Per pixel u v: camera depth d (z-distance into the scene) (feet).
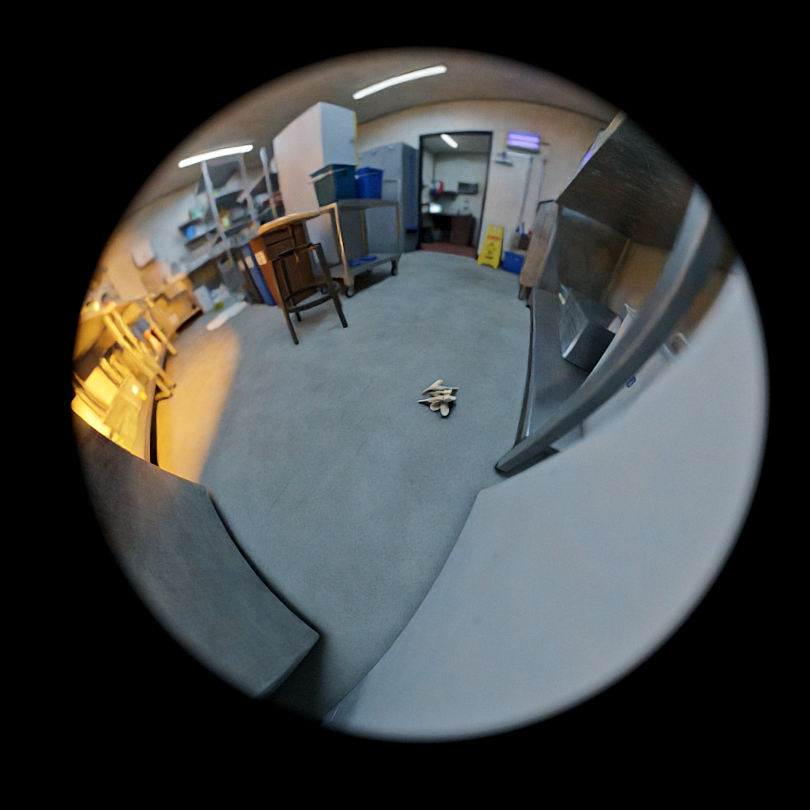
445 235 12.116
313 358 2.660
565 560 0.253
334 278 5.358
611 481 0.261
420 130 2.886
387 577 1.065
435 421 2.030
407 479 1.634
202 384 2.302
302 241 3.176
